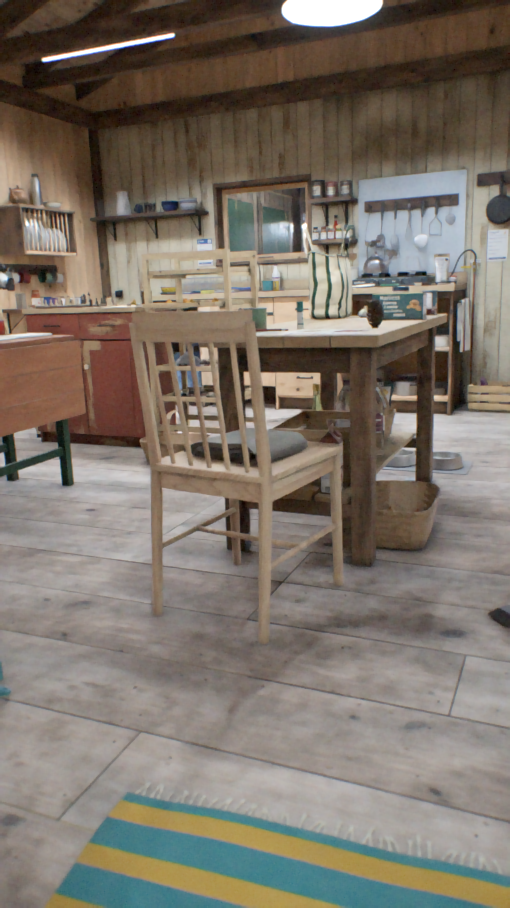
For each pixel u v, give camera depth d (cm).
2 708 168.0
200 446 210.6
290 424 281.1
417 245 536.0
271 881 115.8
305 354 236.8
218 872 118.0
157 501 206.9
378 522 255.2
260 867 118.7
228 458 192.4
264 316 260.6
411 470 363.4
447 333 530.9
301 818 129.9
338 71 542.6
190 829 127.4
